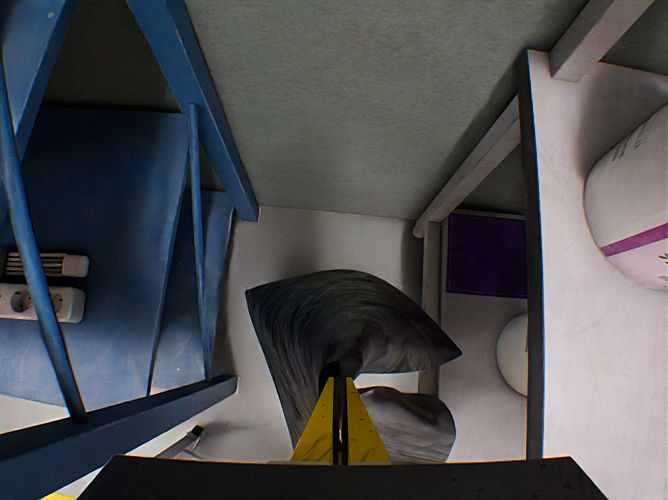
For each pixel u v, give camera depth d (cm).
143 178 72.5
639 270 41.8
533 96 50.5
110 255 68.8
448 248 108.5
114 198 71.4
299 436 45.1
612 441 40.3
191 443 99.9
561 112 50.0
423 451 19.3
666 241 35.8
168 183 72.4
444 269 107.2
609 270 45.1
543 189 47.3
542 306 44.0
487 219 110.9
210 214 113.9
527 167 50.3
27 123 32.1
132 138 74.4
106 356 64.6
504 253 108.4
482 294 105.8
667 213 34.3
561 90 50.9
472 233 109.8
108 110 75.7
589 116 50.1
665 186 33.7
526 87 51.8
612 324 43.5
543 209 46.6
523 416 98.4
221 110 73.9
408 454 20.7
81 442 35.1
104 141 74.1
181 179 72.6
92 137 74.2
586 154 48.7
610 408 41.2
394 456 22.5
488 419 98.1
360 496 6.9
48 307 32.4
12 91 31.8
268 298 52.2
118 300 67.0
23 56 32.7
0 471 24.3
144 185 72.2
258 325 52.7
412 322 38.5
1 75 24.4
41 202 70.8
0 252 66.5
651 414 41.1
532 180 48.8
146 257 69.0
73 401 37.0
